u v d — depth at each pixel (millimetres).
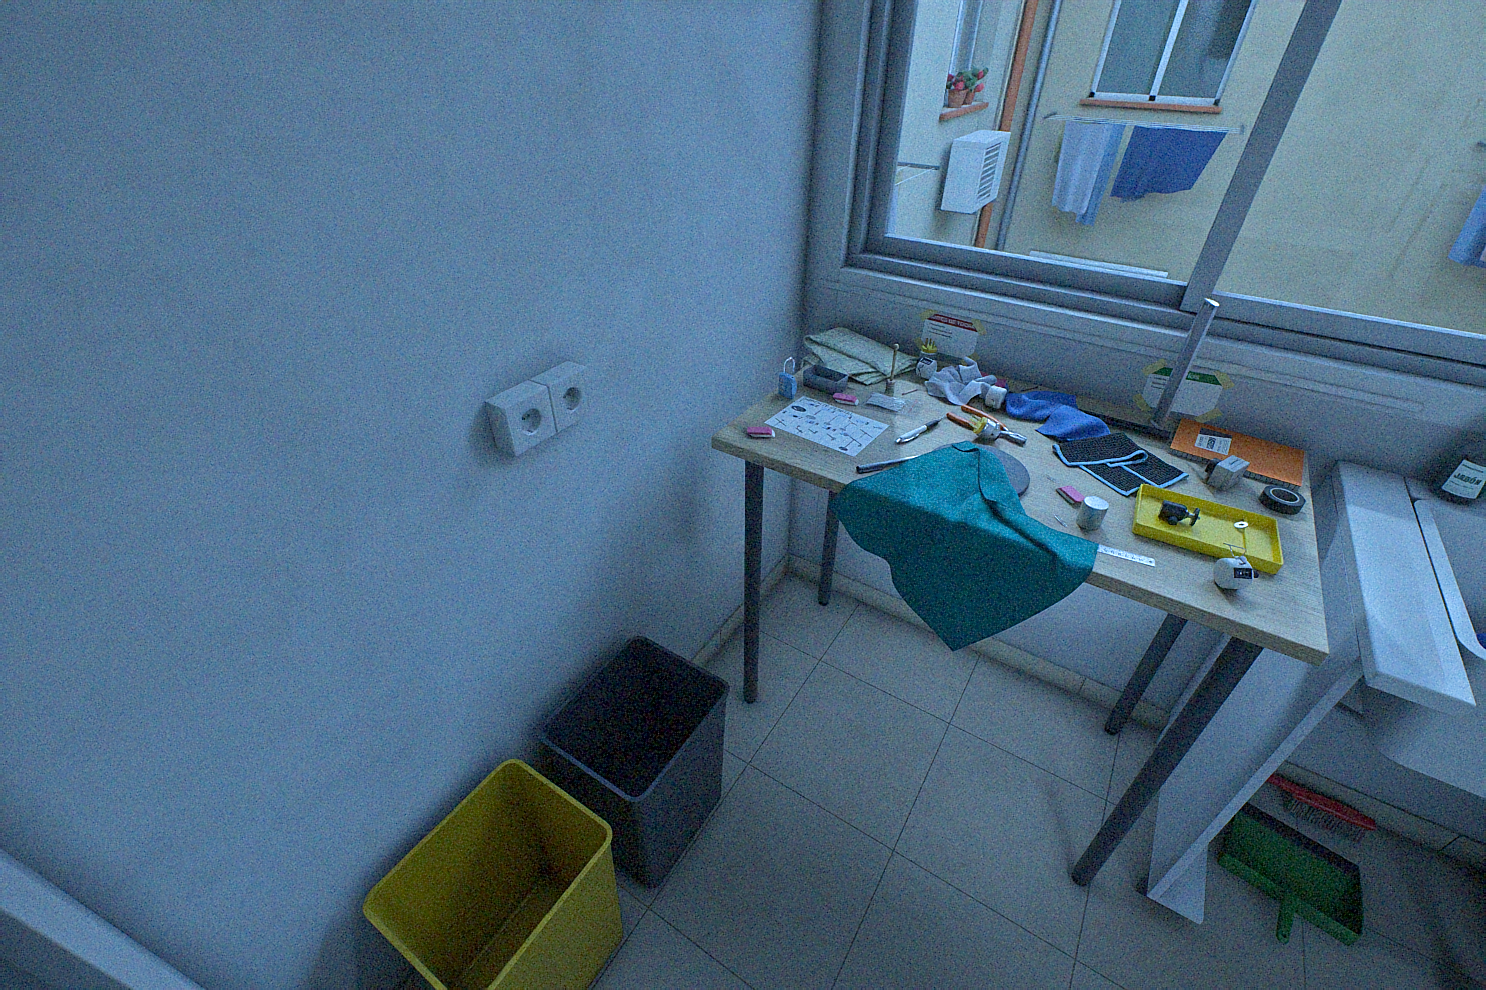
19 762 618
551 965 1079
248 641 763
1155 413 1324
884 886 1429
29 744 619
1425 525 1069
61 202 521
